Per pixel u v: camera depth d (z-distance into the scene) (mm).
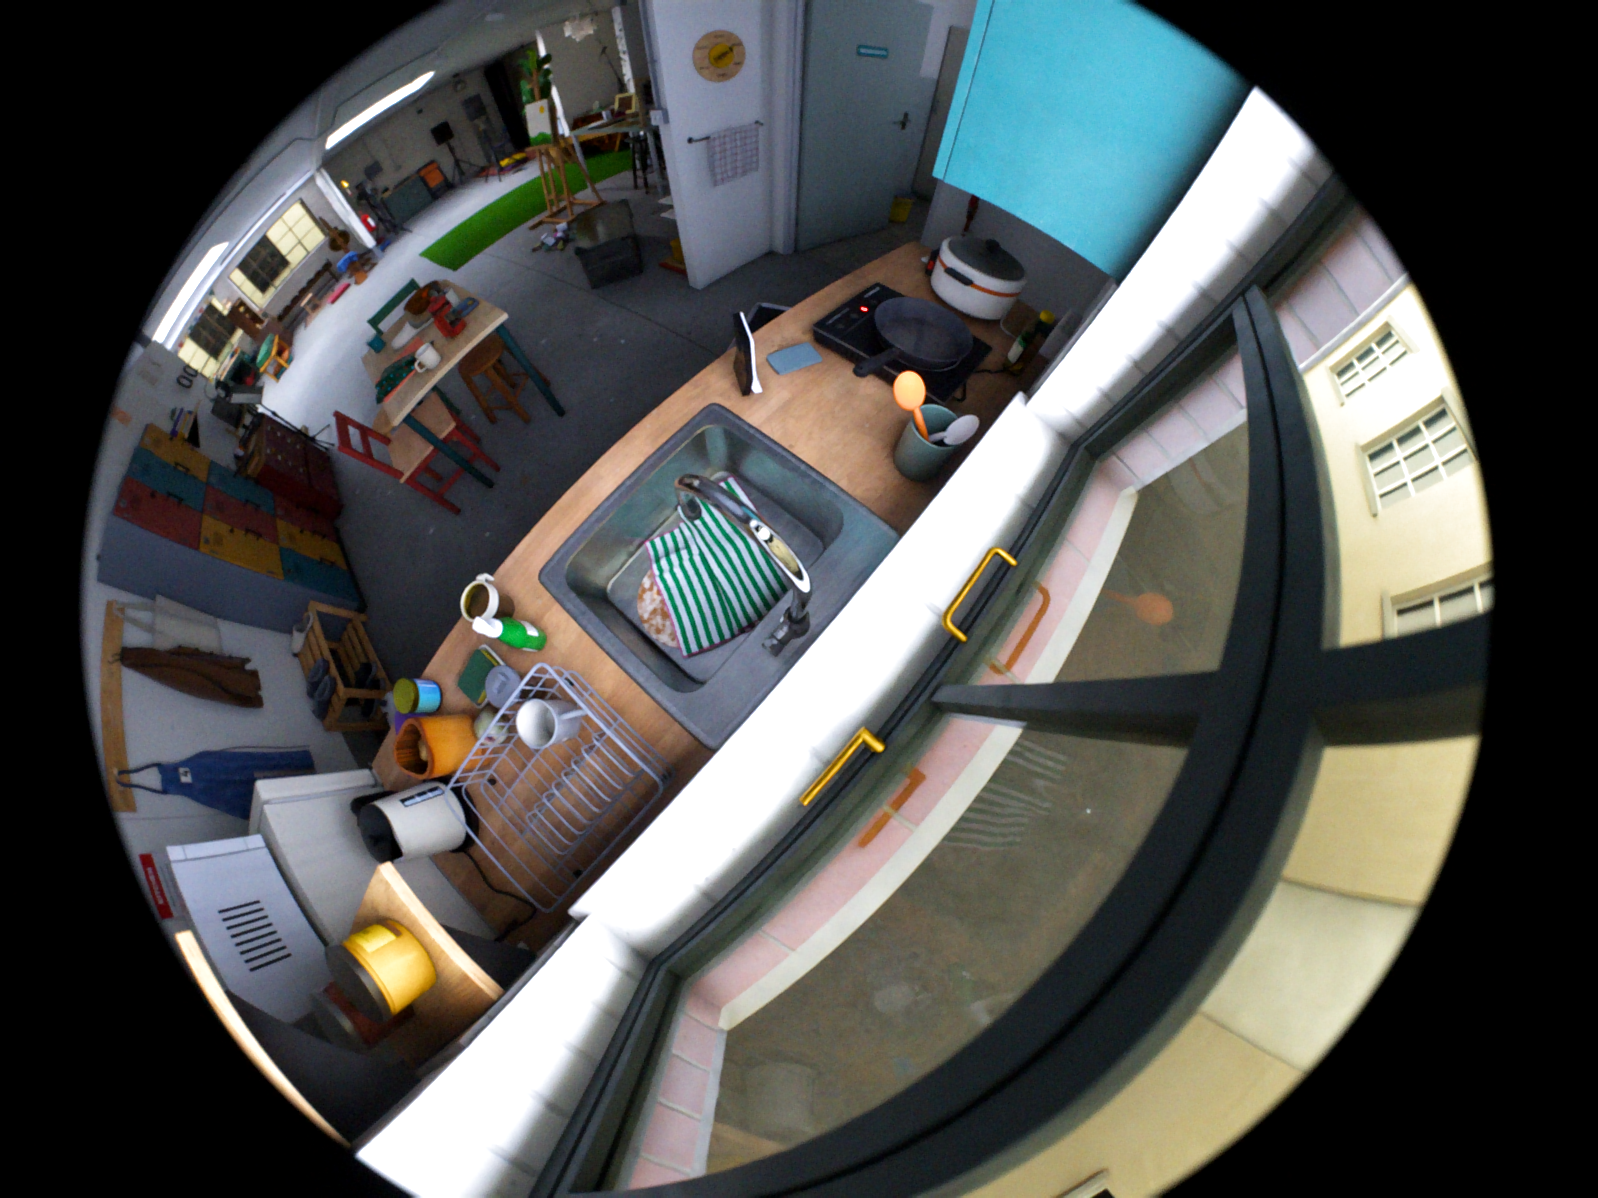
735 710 674
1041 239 1101
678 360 1905
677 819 418
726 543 901
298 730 882
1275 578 81
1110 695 154
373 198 1737
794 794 426
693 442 797
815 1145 53
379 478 1770
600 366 1902
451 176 3079
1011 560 431
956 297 826
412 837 442
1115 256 270
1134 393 356
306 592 1143
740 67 732
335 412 938
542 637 674
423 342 1098
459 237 2484
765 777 430
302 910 227
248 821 397
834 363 831
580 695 674
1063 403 485
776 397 807
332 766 965
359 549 1669
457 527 1697
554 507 748
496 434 1813
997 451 522
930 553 486
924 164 2063
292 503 1250
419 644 1568
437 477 1719
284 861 246
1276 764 52
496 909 570
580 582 772
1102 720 156
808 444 782
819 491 758
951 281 794
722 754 435
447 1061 112
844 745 439
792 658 692
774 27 514
